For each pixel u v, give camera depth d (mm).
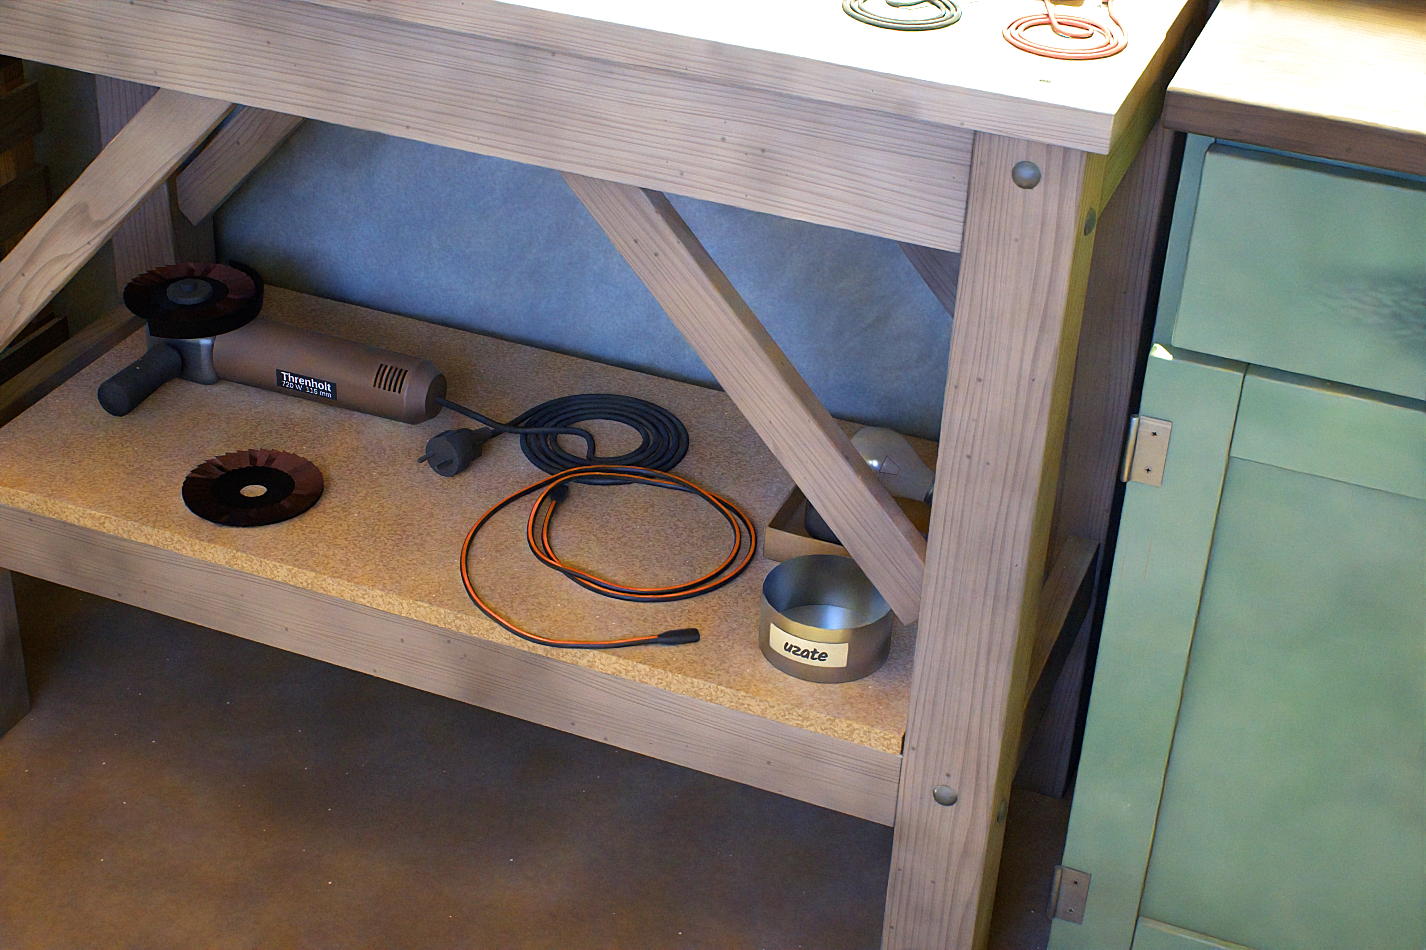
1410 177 1296
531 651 1642
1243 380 1379
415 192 2043
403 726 2008
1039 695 1672
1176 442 1415
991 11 1386
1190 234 1346
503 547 1731
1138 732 1536
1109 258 1689
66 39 1530
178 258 2056
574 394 1949
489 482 1814
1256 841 1552
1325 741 1491
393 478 1813
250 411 1896
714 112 1365
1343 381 1352
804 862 1873
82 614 2135
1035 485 1402
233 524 1733
